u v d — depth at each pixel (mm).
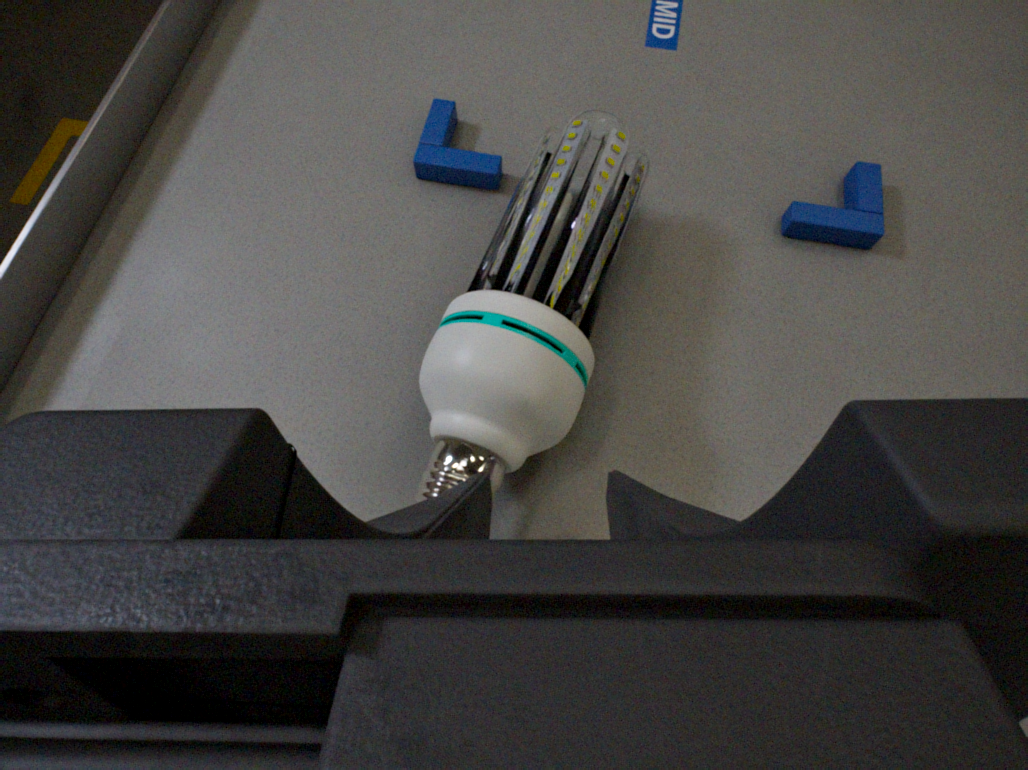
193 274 258
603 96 298
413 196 274
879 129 290
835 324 249
